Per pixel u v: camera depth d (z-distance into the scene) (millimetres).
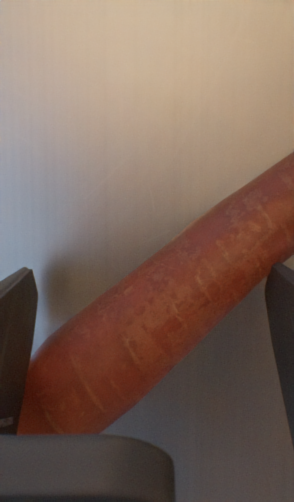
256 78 163
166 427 175
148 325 144
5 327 127
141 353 144
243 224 147
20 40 157
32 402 144
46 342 152
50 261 166
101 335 144
